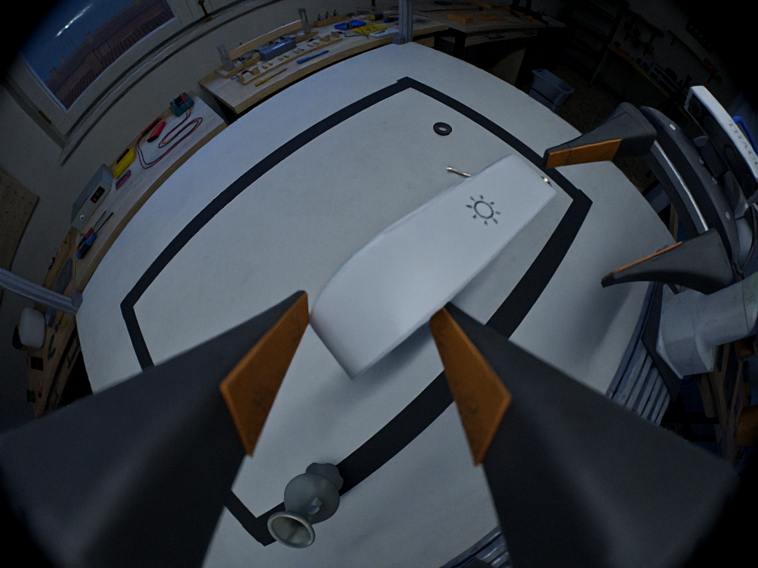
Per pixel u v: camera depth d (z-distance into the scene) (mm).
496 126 402
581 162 123
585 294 301
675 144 69
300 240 352
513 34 842
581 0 869
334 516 242
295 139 416
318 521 170
